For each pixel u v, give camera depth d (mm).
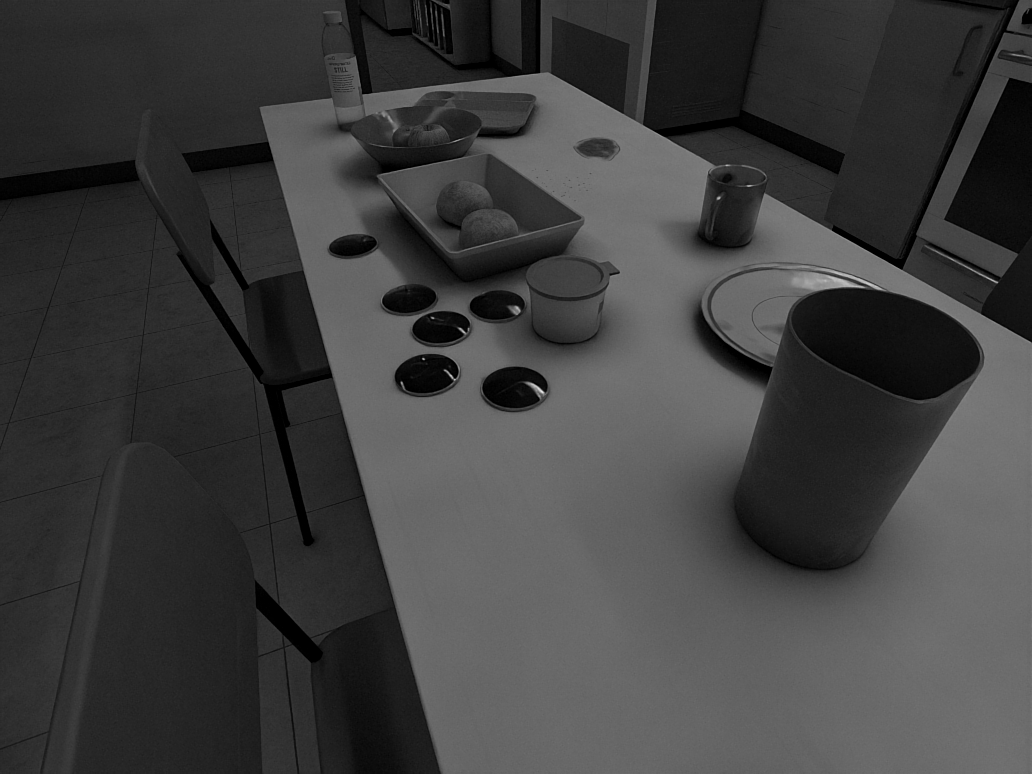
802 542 465
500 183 1005
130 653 361
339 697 696
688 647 436
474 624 452
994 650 431
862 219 2253
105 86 2834
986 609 455
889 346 453
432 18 5005
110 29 2720
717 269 843
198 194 1199
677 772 376
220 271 2383
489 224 841
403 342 723
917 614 452
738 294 773
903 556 490
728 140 3431
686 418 616
